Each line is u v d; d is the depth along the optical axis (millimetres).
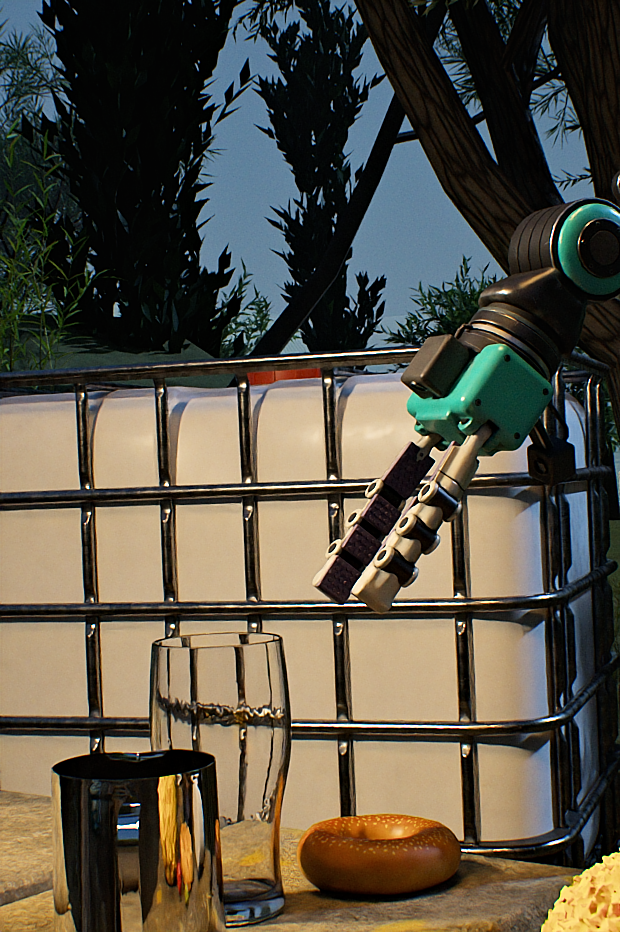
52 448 2917
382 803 2713
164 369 2803
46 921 916
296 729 2727
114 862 770
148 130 23802
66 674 2905
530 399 956
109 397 2945
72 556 2901
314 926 884
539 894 932
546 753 2711
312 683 2753
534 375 957
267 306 36949
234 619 2800
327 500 2745
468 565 2667
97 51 22480
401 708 2702
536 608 2649
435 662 2683
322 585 973
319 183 33782
